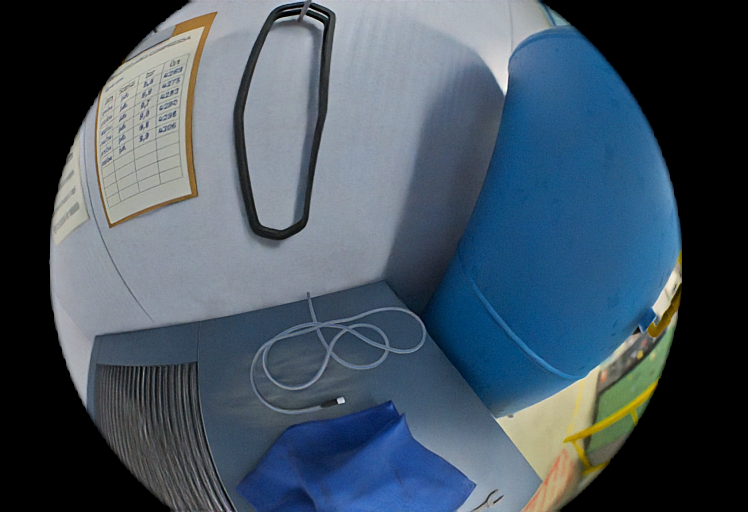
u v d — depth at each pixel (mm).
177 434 80
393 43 143
